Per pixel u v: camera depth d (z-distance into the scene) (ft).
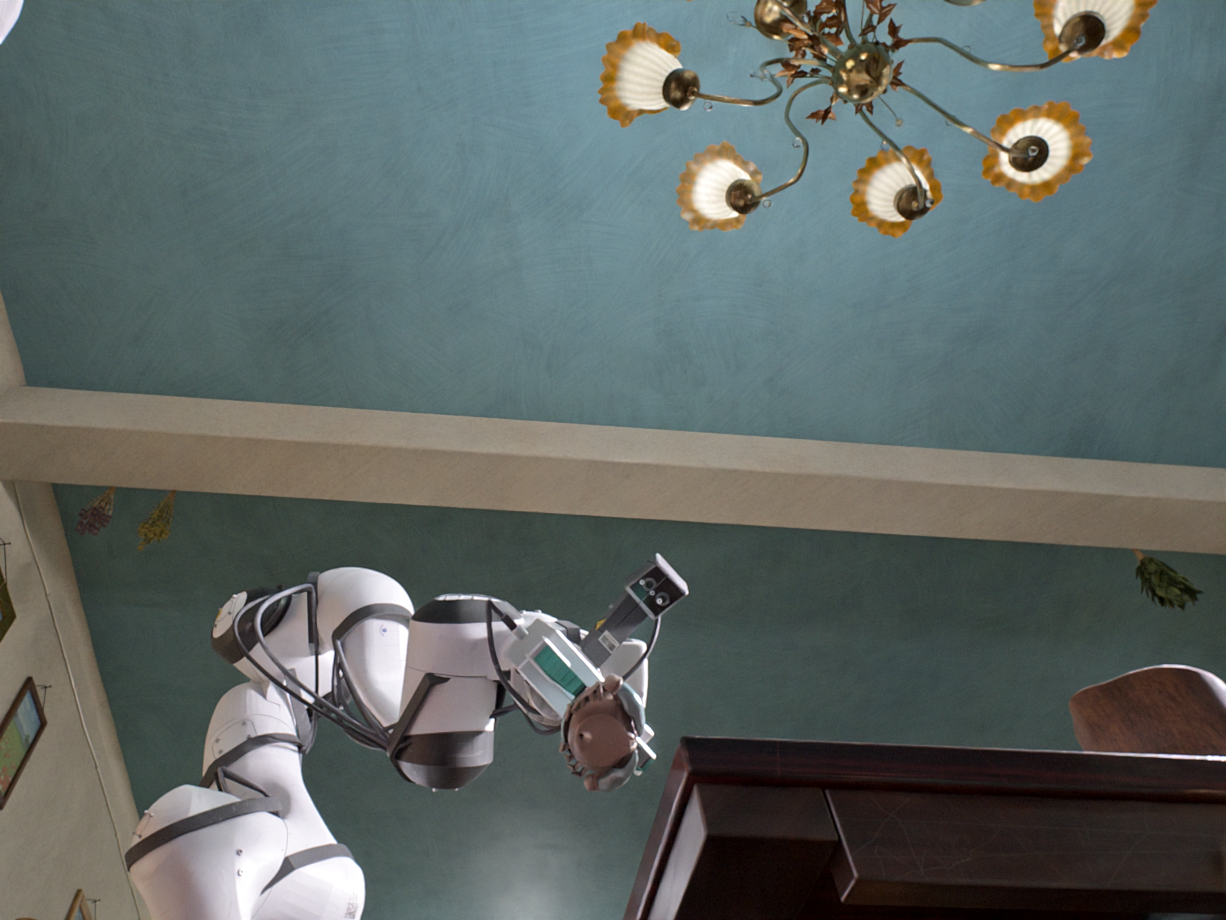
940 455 8.107
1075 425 8.108
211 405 7.634
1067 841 1.171
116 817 10.859
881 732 10.642
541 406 7.862
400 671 3.269
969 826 1.176
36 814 8.660
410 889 12.442
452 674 2.698
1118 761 1.267
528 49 6.163
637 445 7.754
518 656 2.327
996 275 7.228
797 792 1.194
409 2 5.976
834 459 7.875
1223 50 6.265
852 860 1.119
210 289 7.147
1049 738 10.782
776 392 7.832
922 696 10.273
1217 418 8.097
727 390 7.809
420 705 2.704
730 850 1.149
